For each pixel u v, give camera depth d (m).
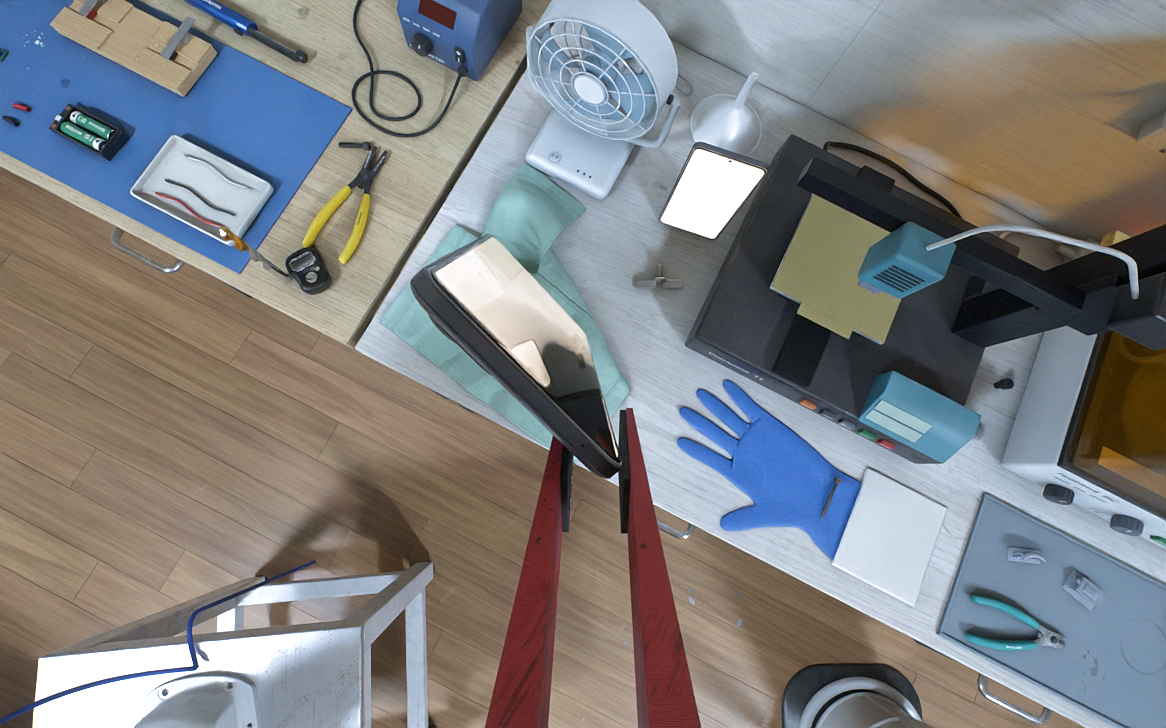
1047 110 0.574
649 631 0.107
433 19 0.614
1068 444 0.558
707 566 1.312
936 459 0.576
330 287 0.618
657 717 0.093
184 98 0.645
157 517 1.242
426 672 1.125
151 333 1.315
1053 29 0.505
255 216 0.621
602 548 1.302
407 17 0.623
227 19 0.652
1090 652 0.605
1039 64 0.537
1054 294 0.438
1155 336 0.397
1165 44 0.476
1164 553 0.634
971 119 0.622
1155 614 0.618
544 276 0.609
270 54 0.665
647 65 0.501
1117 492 0.552
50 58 0.641
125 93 0.640
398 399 1.330
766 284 0.599
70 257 1.334
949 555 0.615
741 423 0.621
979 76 0.575
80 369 1.288
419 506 1.288
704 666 1.270
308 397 1.315
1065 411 0.580
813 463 0.619
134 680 0.709
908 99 0.636
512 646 0.105
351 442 1.303
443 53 0.652
